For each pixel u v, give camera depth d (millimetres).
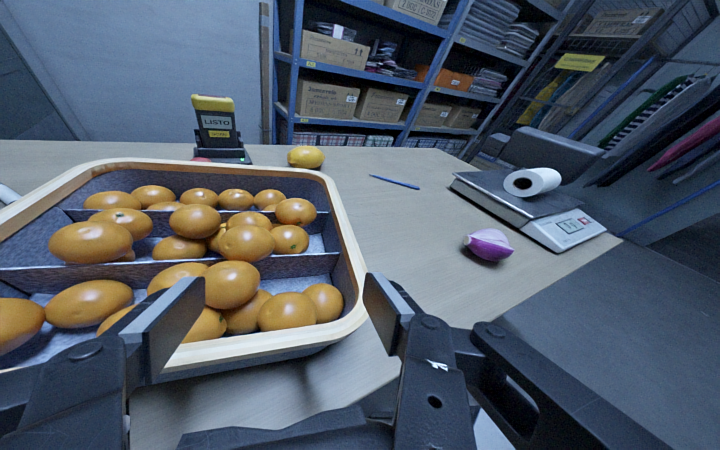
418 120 2014
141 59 1298
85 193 272
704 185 1773
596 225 563
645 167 2000
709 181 1752
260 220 263
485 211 573
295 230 260
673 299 1537
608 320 1266
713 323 1409
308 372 215
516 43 1796
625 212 2148
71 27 1118
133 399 178
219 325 183
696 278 1823
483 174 645
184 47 1332
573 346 1084
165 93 1457
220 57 1431
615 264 1770
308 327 165
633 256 1931
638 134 1713
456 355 66
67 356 50
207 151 481
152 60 1319
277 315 181
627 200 2124
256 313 206
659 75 1889
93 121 1418
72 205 255
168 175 333
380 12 1228
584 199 2375
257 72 1572
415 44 1867
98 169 286
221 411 182
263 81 1533
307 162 538
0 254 190
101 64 1250
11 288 199
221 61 1448
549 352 1034
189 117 1612
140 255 277
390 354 80
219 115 446
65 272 200
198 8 1238
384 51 1507
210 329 175
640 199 2057
